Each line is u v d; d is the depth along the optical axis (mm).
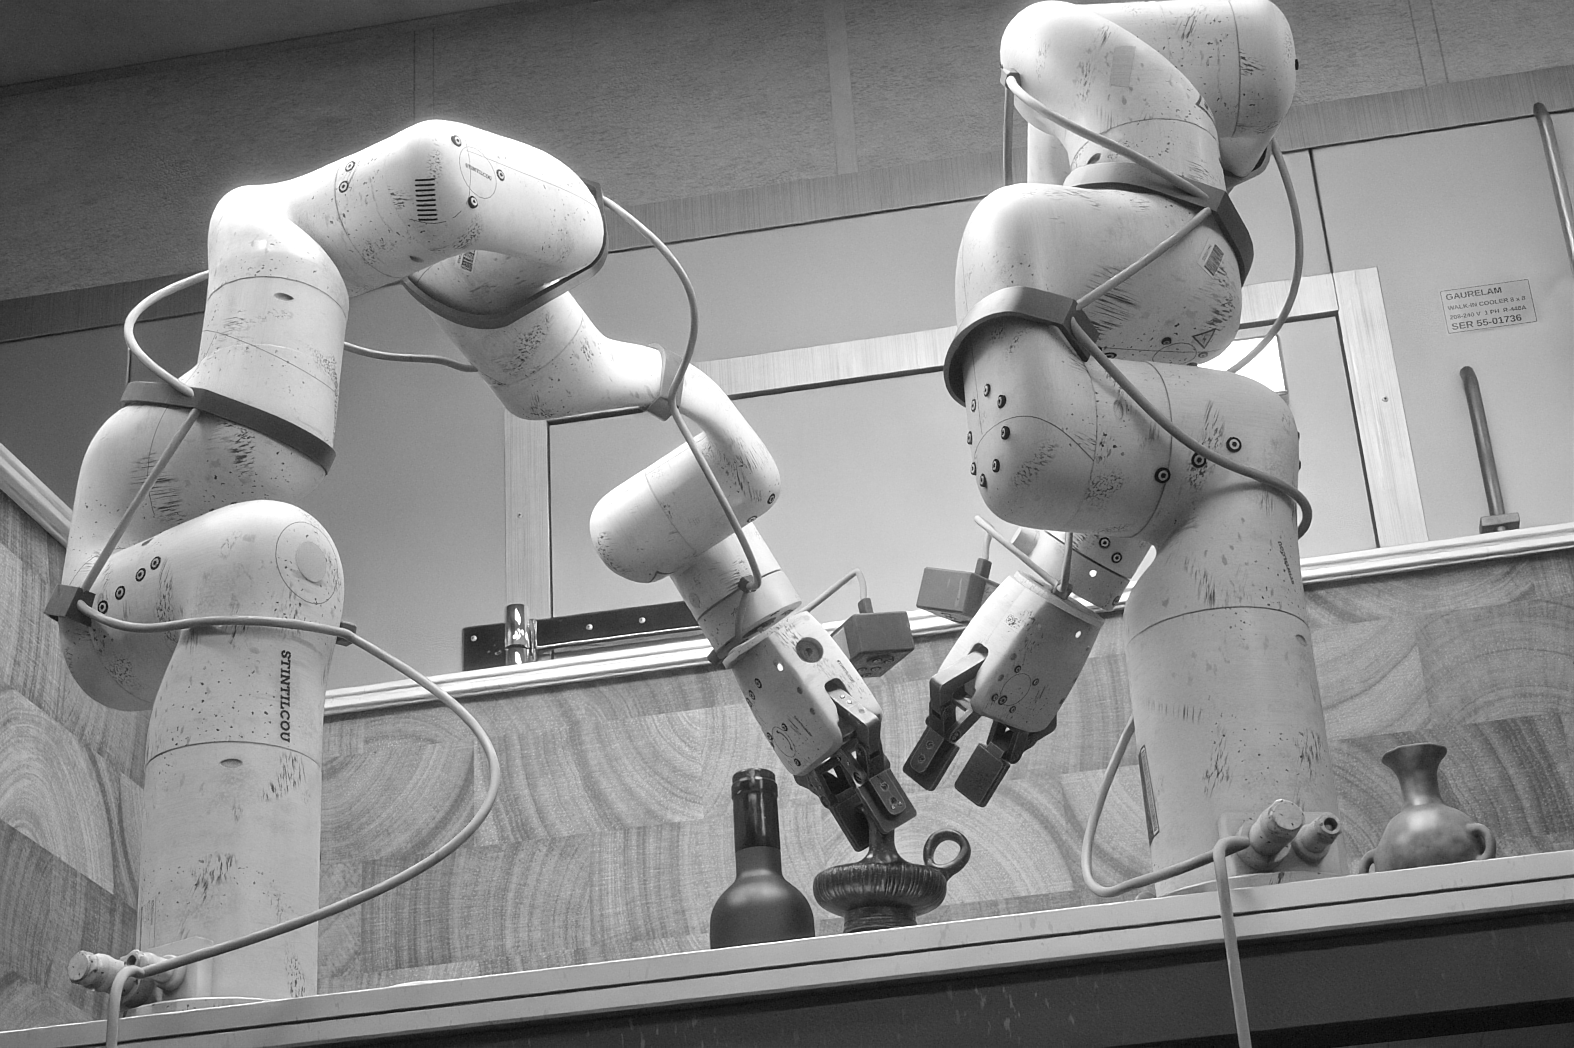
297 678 1428
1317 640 2410
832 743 1900
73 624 1488
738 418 1858
